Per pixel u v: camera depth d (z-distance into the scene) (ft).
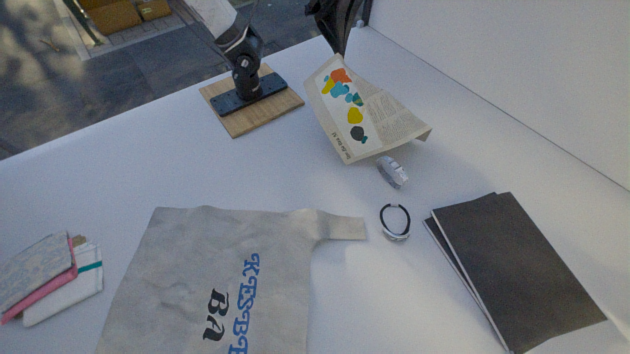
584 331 1.205
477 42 1.903
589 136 1.633
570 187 1.623
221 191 1.631
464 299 1.283
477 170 1.699
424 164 1.729
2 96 5.748
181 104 2.069
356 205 1.569
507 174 1.680
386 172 1.690
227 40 1.559
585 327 1.214
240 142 1.848
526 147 1.800
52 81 6.019
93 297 1.304
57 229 1.503
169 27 7.278
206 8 1.437
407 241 1.445
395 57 2.387
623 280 1.324
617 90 1.431
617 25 1.316
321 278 1.343
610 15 1.319
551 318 1.182
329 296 1.296
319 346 1.183
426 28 2.177
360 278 1.341
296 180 1.670
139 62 6.392
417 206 1.562
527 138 1.844
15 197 1.621
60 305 1.247
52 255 1.368
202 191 1.632
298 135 1.879
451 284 1.321
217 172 1.709
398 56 2.395
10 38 7.042
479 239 1.386
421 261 1.385
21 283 1.292
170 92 5.770
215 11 1.449
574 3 1.402
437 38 2.141
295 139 1.859
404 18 2.302
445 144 1.821
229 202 1.588
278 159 1.763
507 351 1.166
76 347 1.189
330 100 1.460
